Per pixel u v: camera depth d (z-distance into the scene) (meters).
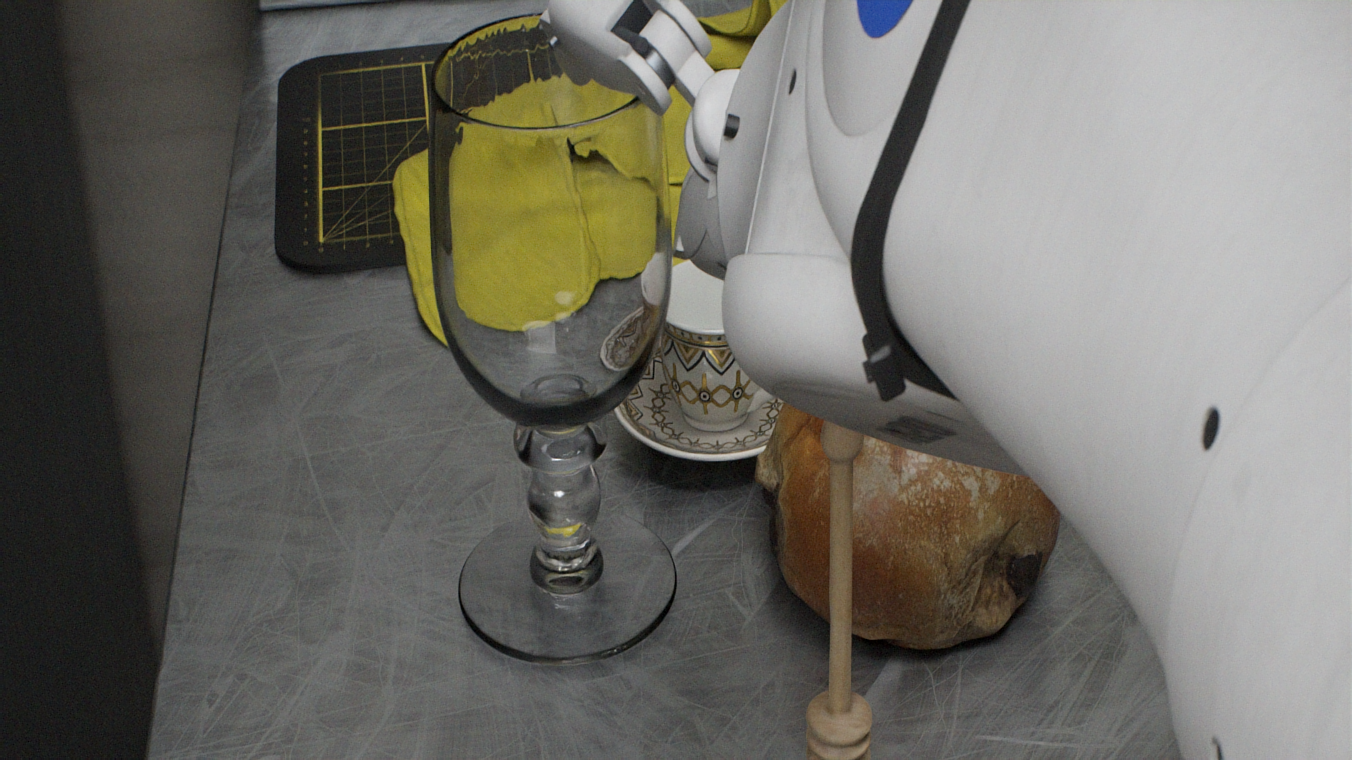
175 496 1.257
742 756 0.698
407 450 0.822
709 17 1.021
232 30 1.126
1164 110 0.252
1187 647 0.234
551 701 0.719
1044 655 0.730
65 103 1.102
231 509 0.798
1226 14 0.251
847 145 0.317
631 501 0.795
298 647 0.741
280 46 1.069
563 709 0.716
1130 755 0.694
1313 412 0.217
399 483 0.807
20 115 0.999
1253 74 0.245
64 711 1.035
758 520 0.786
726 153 0.464
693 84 0.500
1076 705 0.711
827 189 0.324
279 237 0.929
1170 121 0.251
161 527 1.266
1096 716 0.707
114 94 1.136
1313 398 0.218
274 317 0.891
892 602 0.714
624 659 0.733
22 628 0.959
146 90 1.137
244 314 0.893
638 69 0.497
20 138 0.998
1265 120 0.242
